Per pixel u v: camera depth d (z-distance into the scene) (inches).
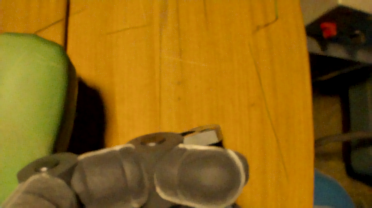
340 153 43.25
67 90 4.39
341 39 22.95
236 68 6.43
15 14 5.81
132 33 6.14
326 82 42.06
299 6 6.47
